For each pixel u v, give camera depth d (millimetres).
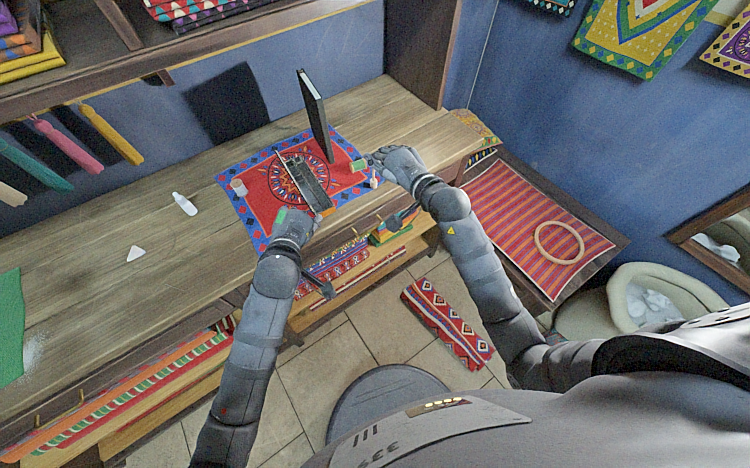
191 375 994
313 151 892
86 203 813
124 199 816
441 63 847
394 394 1066
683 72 844
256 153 894
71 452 891
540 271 1091
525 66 1220
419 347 1393
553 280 1073
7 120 400
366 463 156
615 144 1087
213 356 1024
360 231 908
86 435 913
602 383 161
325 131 756
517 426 148
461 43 1229
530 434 134
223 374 416
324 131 755
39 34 415
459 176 1049
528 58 1193
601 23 905
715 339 154
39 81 399
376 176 829
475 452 124
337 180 827
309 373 1348
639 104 967
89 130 711
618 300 1009
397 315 1476
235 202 796
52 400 630
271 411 1274
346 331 1442
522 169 1435
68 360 596
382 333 1432
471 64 1364
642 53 869
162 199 812
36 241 751
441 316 1366
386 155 592
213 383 1235
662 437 114
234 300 772
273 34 793
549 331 1212
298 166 857
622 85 979
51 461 881
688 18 755
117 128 741
